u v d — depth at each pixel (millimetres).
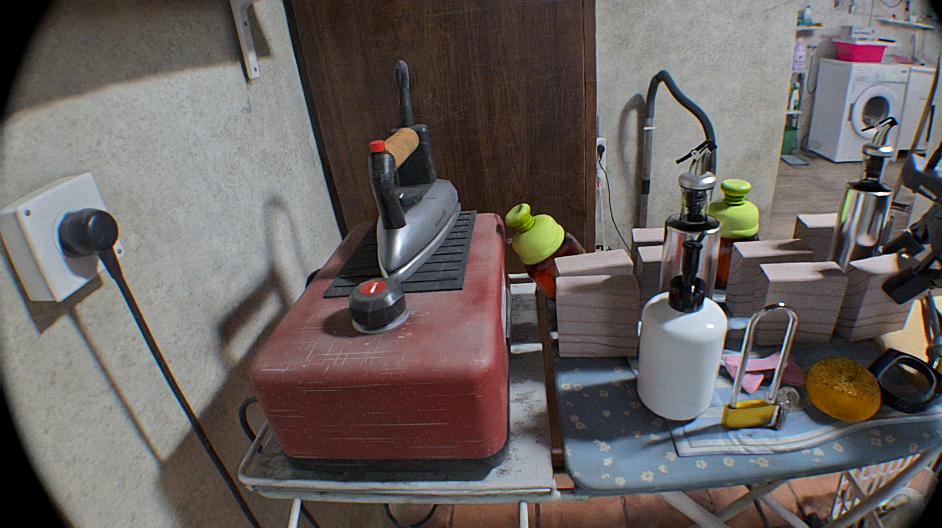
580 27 758
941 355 387
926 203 2115
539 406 477
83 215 307
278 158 740
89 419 357
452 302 428
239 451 577
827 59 3449
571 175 883
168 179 487
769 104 1873
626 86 1879
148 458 422
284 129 763
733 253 538
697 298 368
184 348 496
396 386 352
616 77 1865
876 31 3443
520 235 571
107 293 394
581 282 492
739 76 1828
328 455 398
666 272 455
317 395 362
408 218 489
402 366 354
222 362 563
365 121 853
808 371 426
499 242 549
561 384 480
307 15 766
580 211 917
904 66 3098
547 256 559
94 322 376
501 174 889
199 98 545
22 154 303
